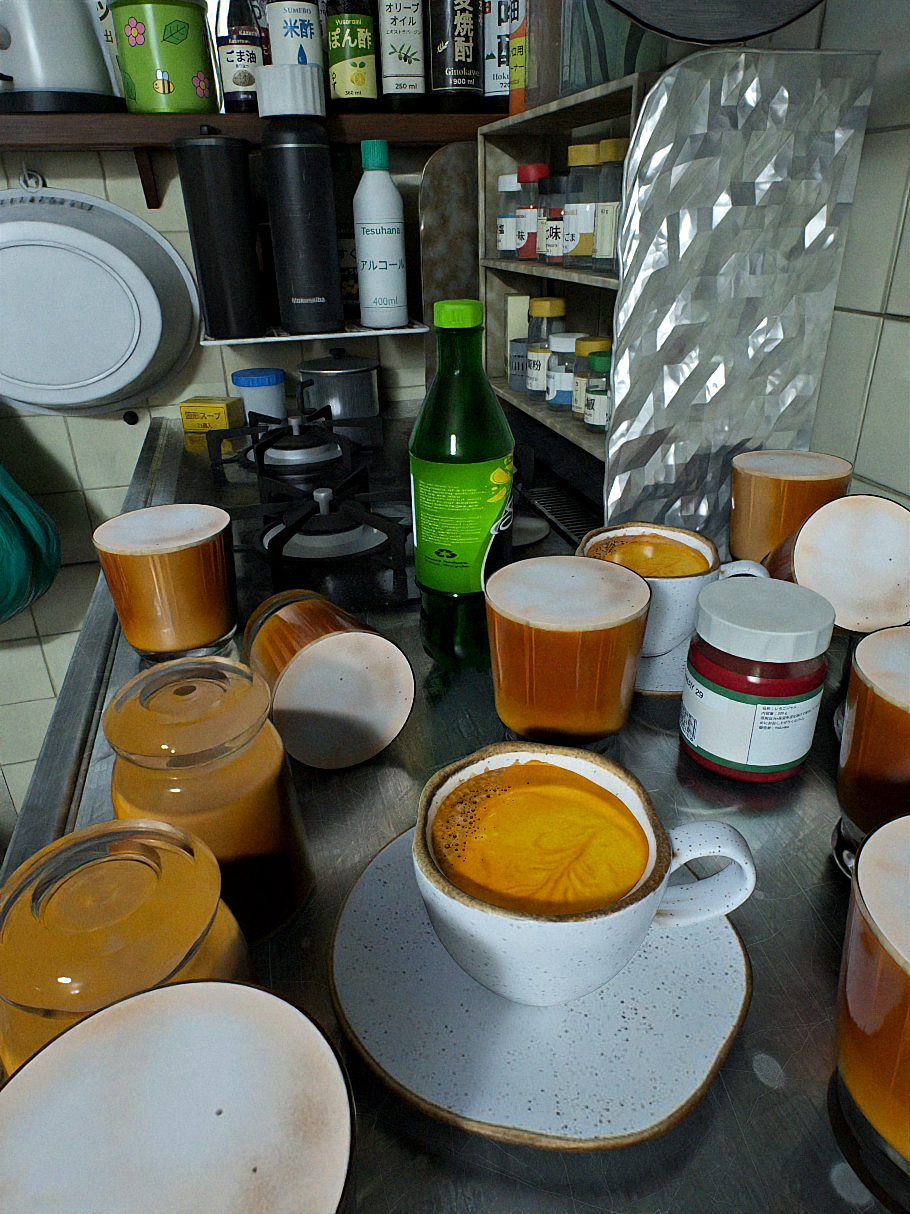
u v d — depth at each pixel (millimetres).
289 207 980
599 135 952
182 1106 167
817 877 359
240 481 898
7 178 1043
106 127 969
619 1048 276
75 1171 156
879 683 307
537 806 303
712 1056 266
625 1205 243
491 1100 258
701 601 403
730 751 405
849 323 607
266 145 961
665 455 592
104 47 992
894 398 574
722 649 390
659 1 452
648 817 292
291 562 673
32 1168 157
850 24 567
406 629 583
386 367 1272
